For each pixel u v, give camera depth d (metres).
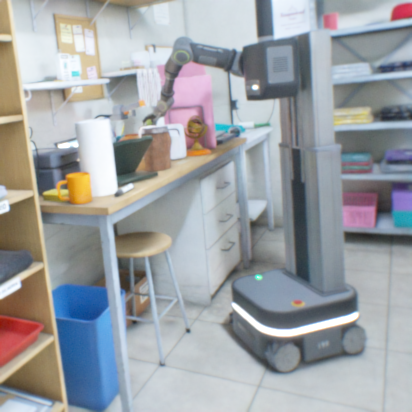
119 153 1.747
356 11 3.025
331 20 2.792
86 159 1.592
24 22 2.061
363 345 1.876
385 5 2.942
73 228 2.346
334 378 1.749
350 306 1.825
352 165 2.902
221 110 3.585
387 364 1.796
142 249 1.961
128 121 2.834
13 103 1.484
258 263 2.894
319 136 1.788
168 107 2.186
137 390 1.806
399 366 1.776
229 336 2.112
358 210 3.219
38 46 2.139
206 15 3.505
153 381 1.850
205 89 2.335
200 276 2.406
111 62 2.677
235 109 3.439
